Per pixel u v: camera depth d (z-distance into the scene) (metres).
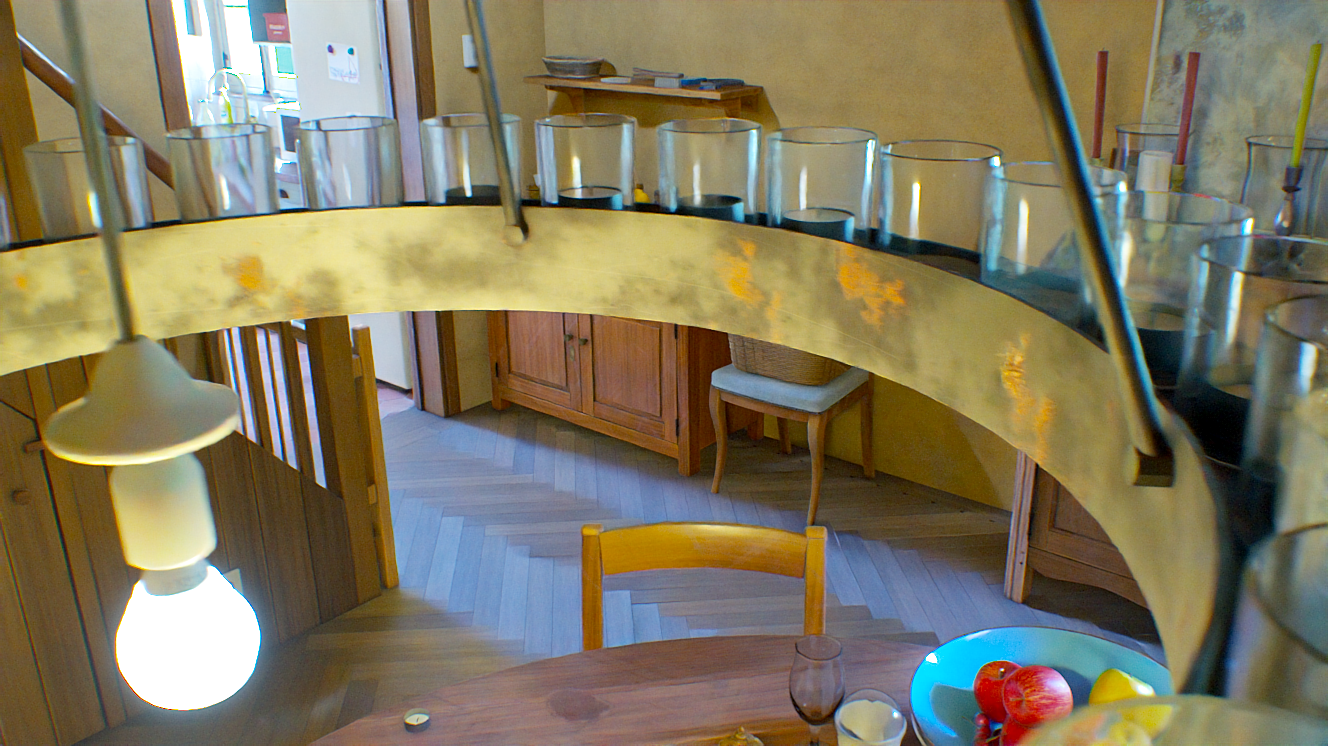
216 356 2.826
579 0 4.493
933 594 3.376
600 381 4.320
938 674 1.596
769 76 4.010
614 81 4.209
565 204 0.644
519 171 4.733
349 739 1.620
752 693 1.711
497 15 4.459
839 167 3.927
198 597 0.357
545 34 4.667
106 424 0.323
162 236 0.592
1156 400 0.346
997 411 0.469
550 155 4.849
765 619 3.265
